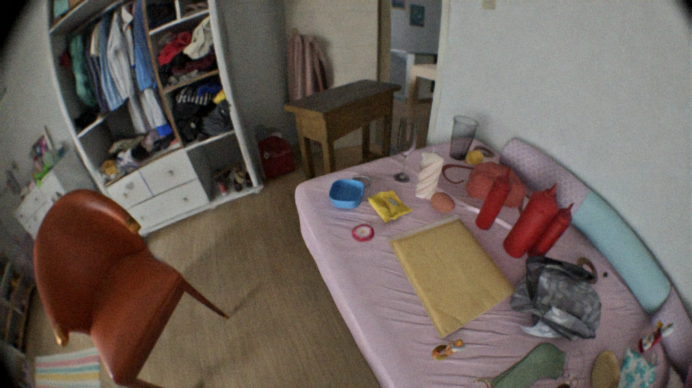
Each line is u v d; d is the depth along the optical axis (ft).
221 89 3.609
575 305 1.057
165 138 3.627
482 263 1.585
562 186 1.831
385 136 5.213
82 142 1.991
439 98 3.872
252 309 3.088
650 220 0.947
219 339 2.638
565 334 0.939
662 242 0.754
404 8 9.435
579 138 1.771
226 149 5.453
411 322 1.333
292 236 4.222
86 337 1.698
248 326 2.867
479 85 2.962
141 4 1.435
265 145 4.944
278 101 5.446
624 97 0.962
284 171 5.681
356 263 1.697
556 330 0.966
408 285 1.545
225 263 3.709
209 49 2.789
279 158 5.362
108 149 3.053
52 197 1.857
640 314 0.772
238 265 3.694
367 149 5.914
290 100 5.156
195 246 3.966
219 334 2.699
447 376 1.030
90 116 2.008
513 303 1.263
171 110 3.062
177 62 2.499
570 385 0.708
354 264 1.693
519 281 1.467
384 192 2.240
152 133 3.467
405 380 1.052
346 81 5.317
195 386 1.976
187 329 2.653
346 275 1.627
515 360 1.009
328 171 4.024
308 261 3.805
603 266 1.356
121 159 2.821
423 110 9.452
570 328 0.925
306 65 4.477
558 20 1.266
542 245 1.444
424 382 1.023
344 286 1.575
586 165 1.781
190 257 3.750
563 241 1.700
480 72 2.824
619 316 0.906
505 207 2.118
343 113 3.577
